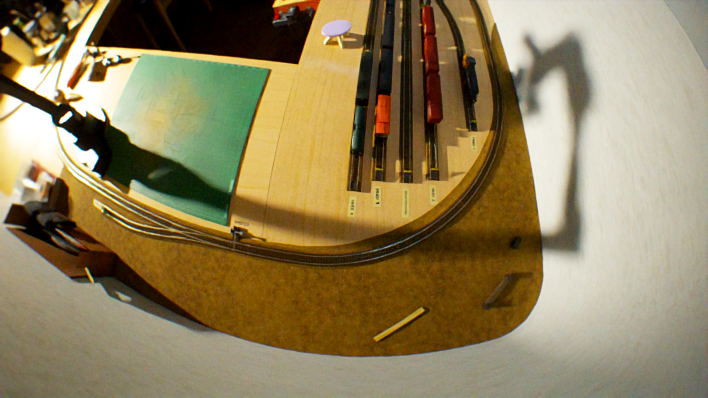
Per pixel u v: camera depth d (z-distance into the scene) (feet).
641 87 1.224
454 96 2.551
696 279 0.441
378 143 2.098
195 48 5.733
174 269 1.122
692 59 0.801
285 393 0.570
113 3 2.173
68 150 0.982
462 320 1.489
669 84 0.991
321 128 2.059
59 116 0.735
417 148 2.173
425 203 1.944
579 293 1.285
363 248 1.654
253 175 1.721
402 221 1.832
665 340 0.359
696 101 0.774
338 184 1.865
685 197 0.747
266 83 2.135
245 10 6.813
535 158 2.298
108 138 1.328
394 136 2.181
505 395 0.601
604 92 1.564
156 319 0.664
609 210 1.331
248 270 1.354
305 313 1.307
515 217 2.029
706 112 0.692
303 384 0.708
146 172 1.393
